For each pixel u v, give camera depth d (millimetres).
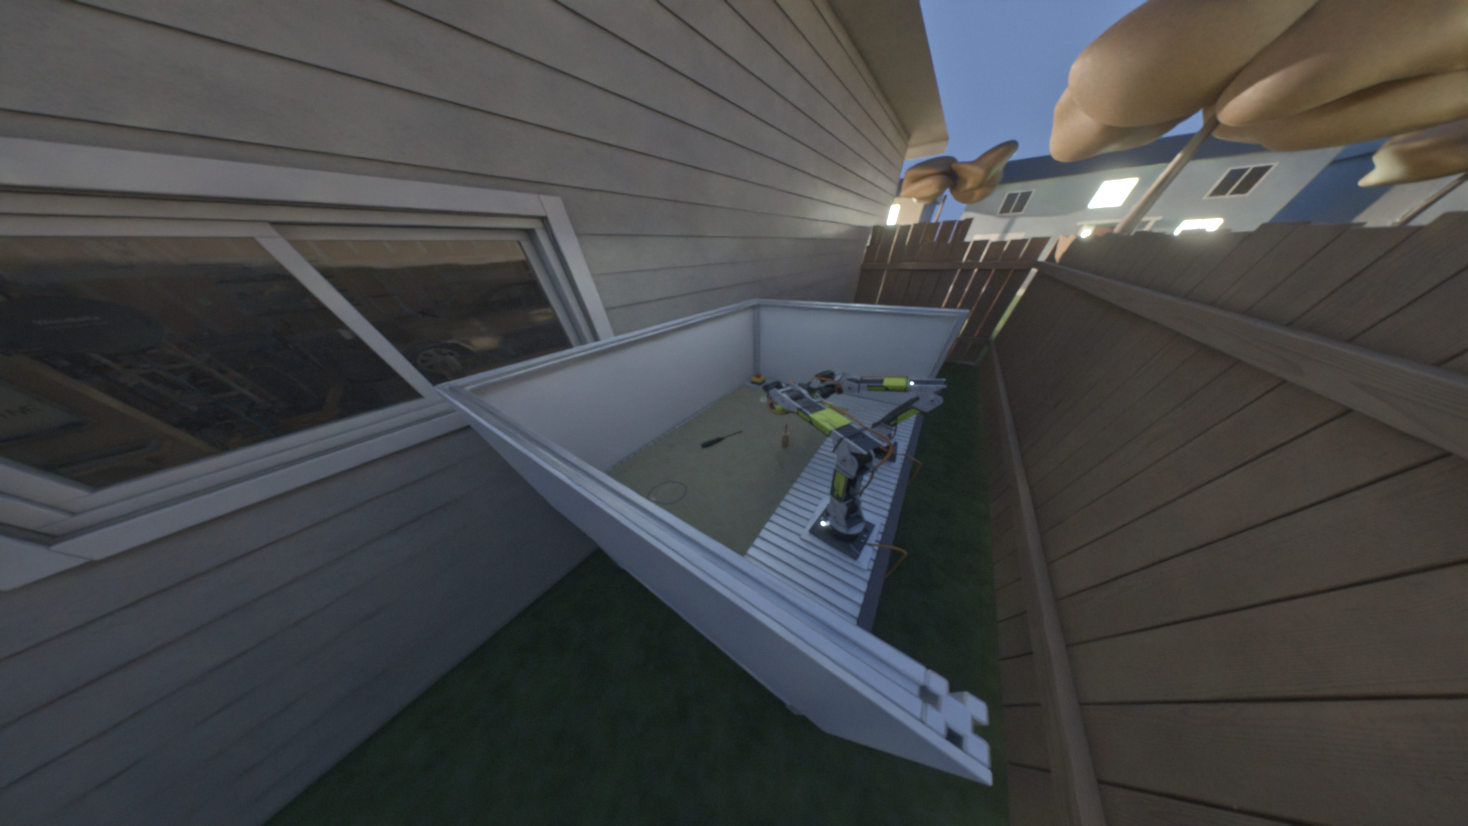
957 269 3048
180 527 518
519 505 1049
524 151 717
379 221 588
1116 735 591
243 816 745
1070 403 1260
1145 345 981
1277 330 590
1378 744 342
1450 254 447
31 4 335
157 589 530
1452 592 339
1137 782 530
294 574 661
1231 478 591
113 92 377
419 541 836
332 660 774
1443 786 302
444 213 654
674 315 1324
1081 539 888
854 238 2951
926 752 168
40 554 434
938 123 2879
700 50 982
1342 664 386
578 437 955
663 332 1096
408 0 519
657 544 258
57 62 351
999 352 2774
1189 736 492
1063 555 931
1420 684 334
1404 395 406
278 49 447
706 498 962
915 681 172
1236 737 444
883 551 774
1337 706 377
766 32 1168
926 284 3276
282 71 458
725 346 1480
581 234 892
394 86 540
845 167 2192
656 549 263
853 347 1414
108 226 411
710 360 1416
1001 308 3042
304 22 456
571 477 342
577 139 797
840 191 2286
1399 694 344
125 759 568
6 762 477
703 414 1463
